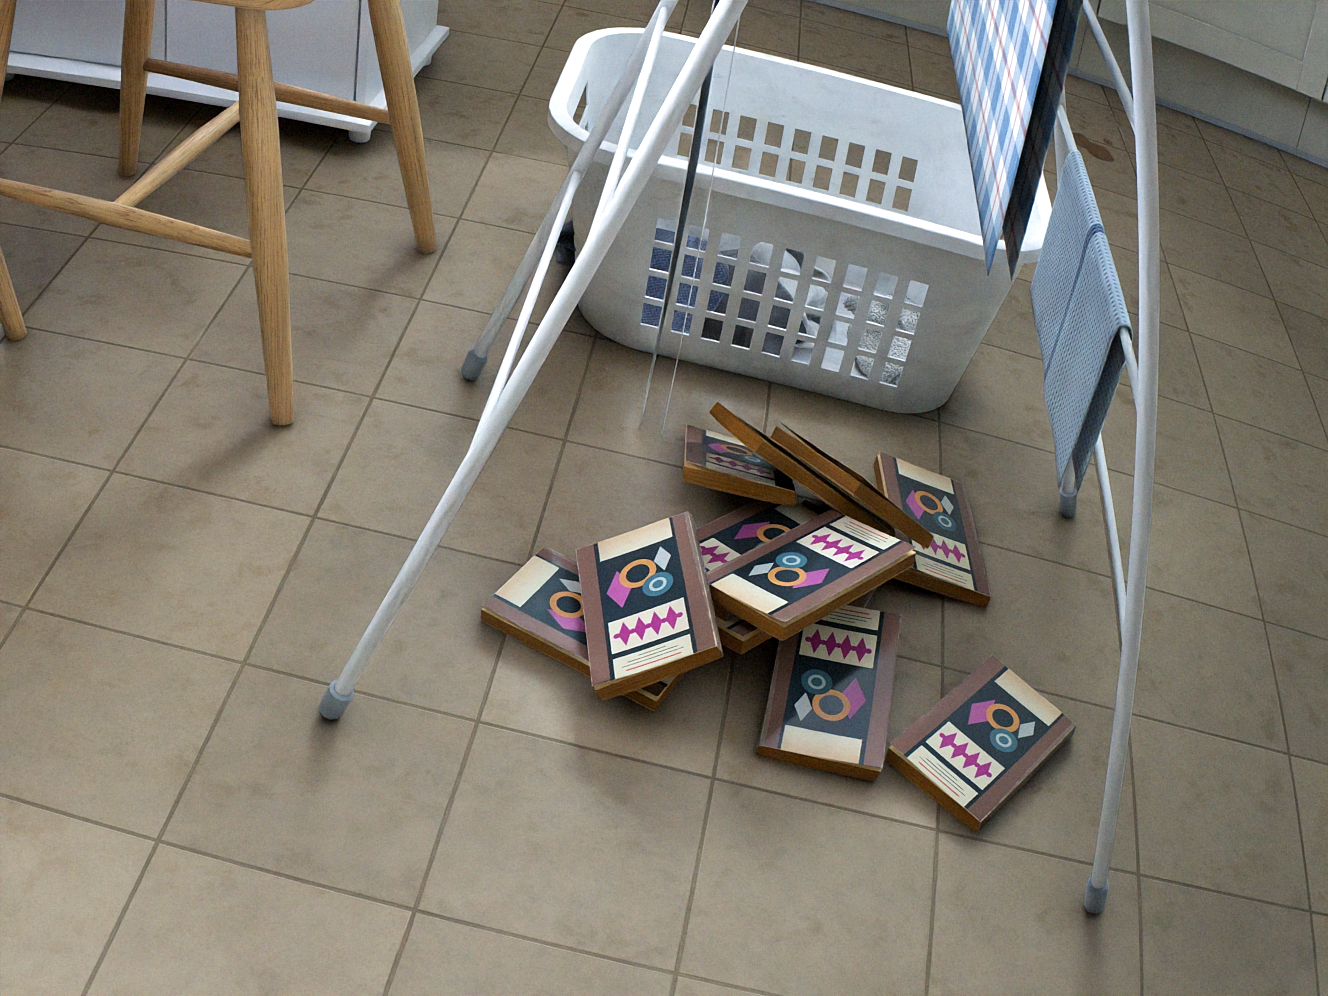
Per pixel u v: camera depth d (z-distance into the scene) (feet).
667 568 4.423
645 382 5.495
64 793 4.053
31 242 6.047
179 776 4.112
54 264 5.927
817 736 4.189
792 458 4.601
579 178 4.791
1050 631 4.626
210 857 3.922
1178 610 4.724
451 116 6.998
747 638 4.302
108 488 4.955
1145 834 4.006
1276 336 6.174
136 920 3.770
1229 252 6.752
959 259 4.852
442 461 5.113
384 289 5.862
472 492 5.003
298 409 5.289
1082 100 7.975
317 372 5.450
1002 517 5.039
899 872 3.922
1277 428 5.598
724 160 5.970
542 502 4.981
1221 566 4.907
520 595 4.577
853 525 4.526
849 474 4.807
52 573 4.661
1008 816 4.063
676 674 4.189
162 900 3.818
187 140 5.443
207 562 4.719
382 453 5.131
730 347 5.480
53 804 4.024
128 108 6.166
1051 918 3.797
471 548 4.808
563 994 3.647
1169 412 5.605
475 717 4.301
